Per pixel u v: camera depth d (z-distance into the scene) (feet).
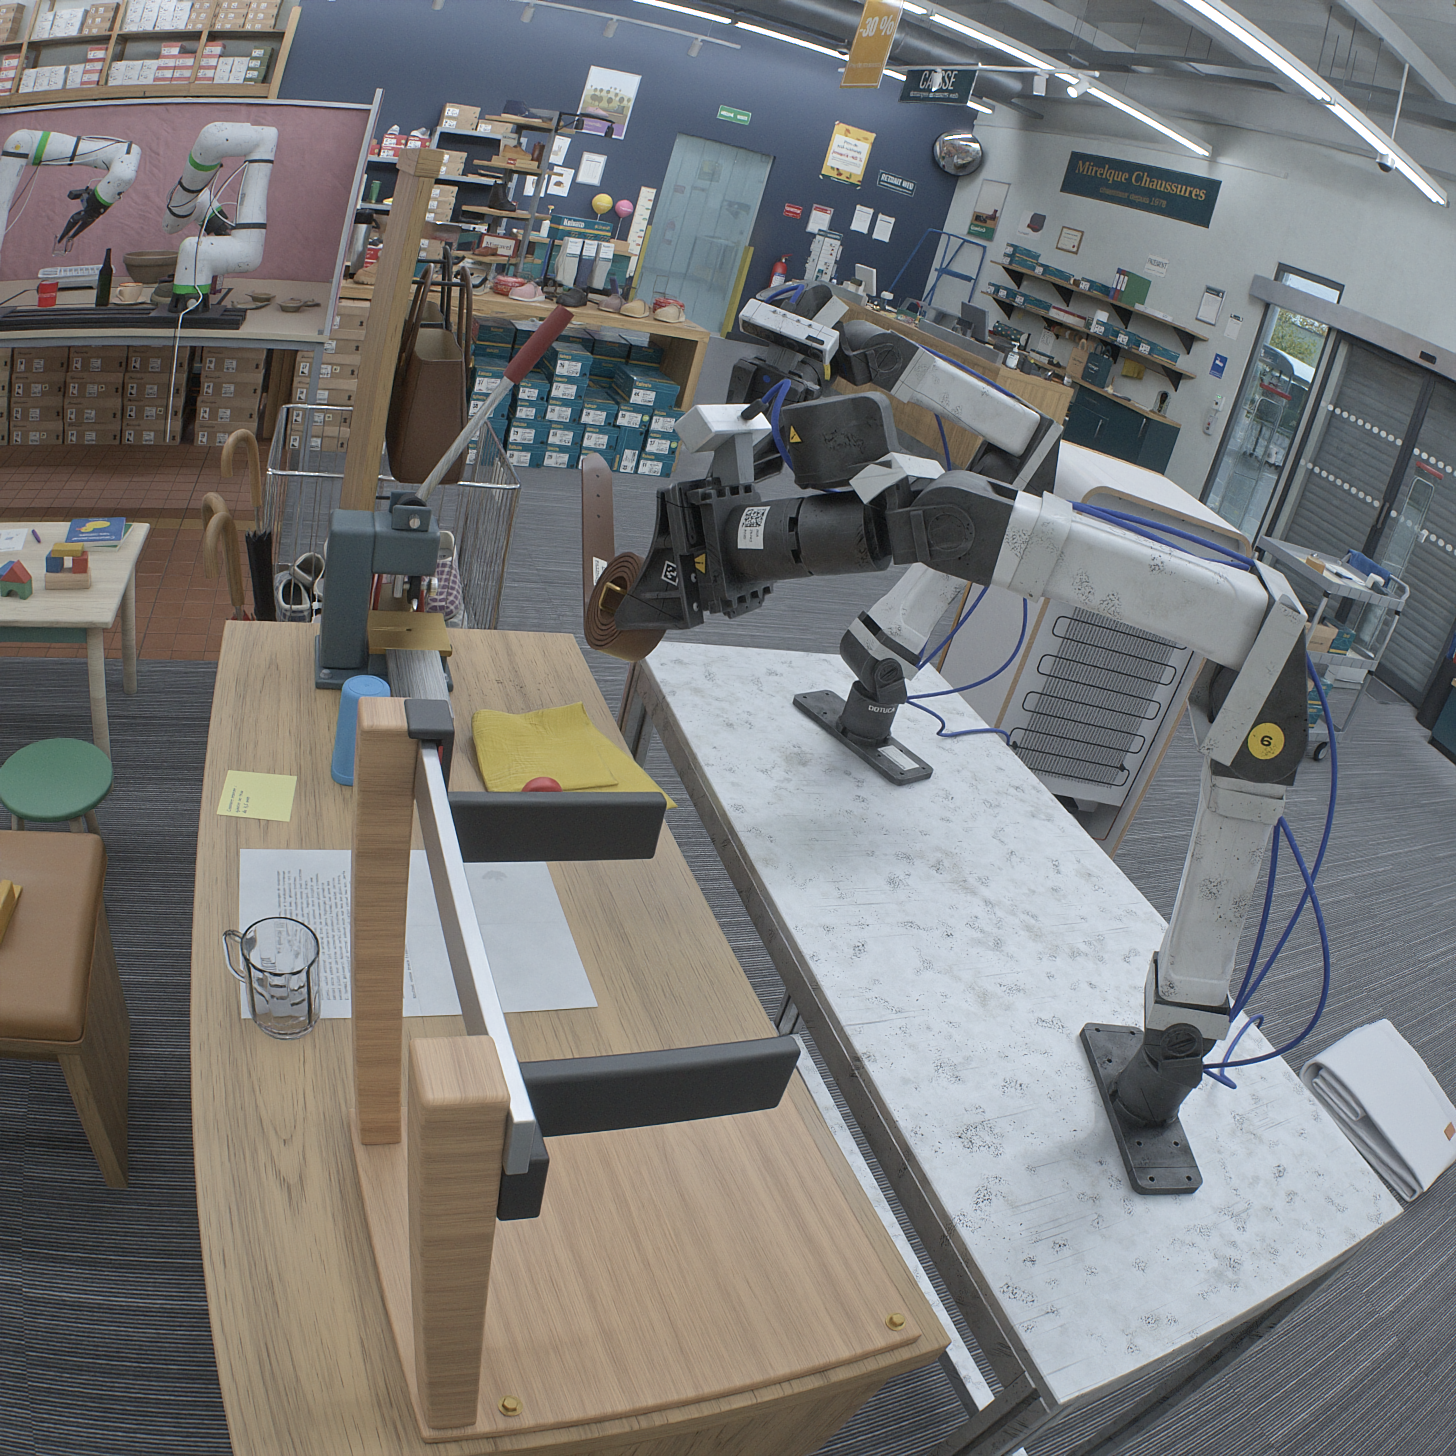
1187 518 7.911
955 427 23.381
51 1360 3.014
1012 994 3.009
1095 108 27.789
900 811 3.792
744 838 3.382
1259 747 2.024
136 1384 3.165
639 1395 1.659
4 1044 3.339
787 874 3.269
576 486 15.809
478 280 15.063
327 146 11.383
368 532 3.477
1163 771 12.262
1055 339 30.580
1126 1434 3.124
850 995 2.836
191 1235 4.063
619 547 13.901
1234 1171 2.488
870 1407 4.352
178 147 10.379
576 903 3.027
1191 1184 2.379
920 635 3.909
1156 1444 4.260
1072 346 29.884
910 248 35.810
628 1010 2.699
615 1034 2.608
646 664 4.318
